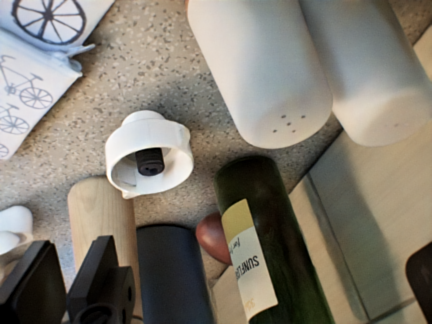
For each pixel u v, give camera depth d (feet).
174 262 1.465
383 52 0.702
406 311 1.060
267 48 0.635
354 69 0.713
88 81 0.940
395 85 0.672
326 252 1.346
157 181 1.097
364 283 1.193
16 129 0.926
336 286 1.301
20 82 0.825
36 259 0.509
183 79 0.994
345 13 0.752
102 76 0.937
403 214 1.071
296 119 0.651
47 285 0.518
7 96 0.850
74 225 1.175
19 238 1.164
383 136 0.742
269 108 0.617
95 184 1.202
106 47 0.877
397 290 1.086
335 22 0.756
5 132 0.931
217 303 2.114
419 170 1.028
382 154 1.136
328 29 0.761
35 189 1.219
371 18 0.738
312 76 0.618
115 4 0.803
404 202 1.068
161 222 1.535
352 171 1.241
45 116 0.998
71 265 1.665
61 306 0.555
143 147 0.924
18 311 0.443
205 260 1.908
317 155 1.387
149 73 0.958
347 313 1.255
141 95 1.007
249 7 0.676
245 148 1.271
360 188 1.210
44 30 0.787
